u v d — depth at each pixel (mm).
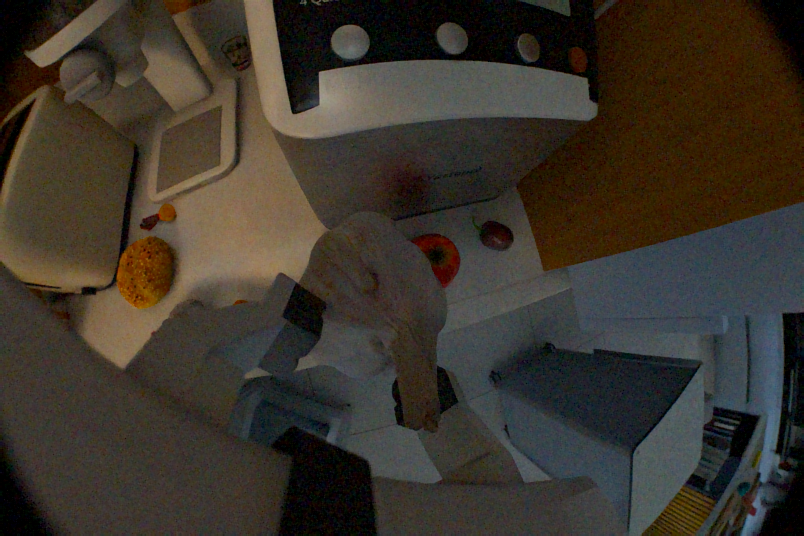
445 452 63
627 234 189
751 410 1025
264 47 86
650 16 87
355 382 1121
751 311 93
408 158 161
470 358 1215
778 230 67
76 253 161
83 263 173
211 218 283
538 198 312
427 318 73
